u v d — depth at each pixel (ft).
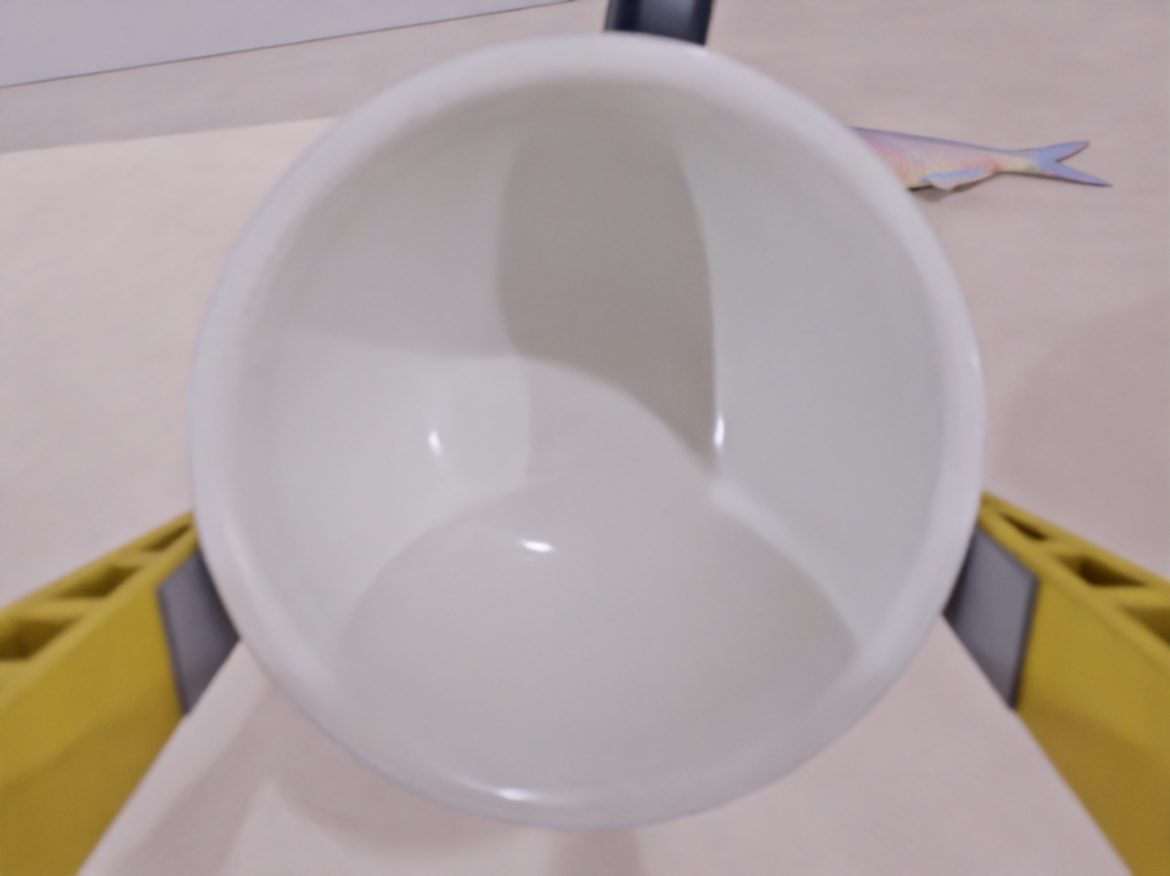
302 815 0.820
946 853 0.734
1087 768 0.258
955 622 0.343
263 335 0.316
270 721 0.886
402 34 1.910
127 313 1.366
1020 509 0.337
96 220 1.558
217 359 0.297
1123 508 0.928
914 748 0.793
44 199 1.628
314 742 0.866
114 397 1.240
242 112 1.761
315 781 0.840
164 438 1.173
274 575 0.322
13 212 1.610
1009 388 1.054
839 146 0.304
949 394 0.320
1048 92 1.458
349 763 0.847
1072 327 1.106
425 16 1.918
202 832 0.821
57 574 1.044
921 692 0.825
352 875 0.780
